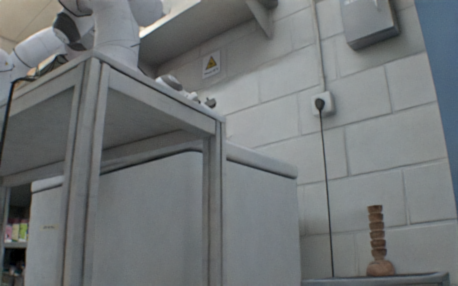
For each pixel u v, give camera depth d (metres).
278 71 1.743
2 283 2.244
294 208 1.350
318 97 1.516
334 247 1.366
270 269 1.164
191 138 0.908
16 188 2.461
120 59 0.836
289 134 1.622
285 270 1.226
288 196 1.336
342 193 1.400
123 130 0.941
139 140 1.018
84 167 0.552
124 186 1.176
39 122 0.877
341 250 1.345
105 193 1.241
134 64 0.886
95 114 0.593
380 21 1.375
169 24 1.973
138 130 0.942
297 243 1.317
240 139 1.795
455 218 1.120
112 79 0.634
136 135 0.978
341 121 1.473
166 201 1.029
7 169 1.328
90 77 0.592
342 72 1.522
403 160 1.278
